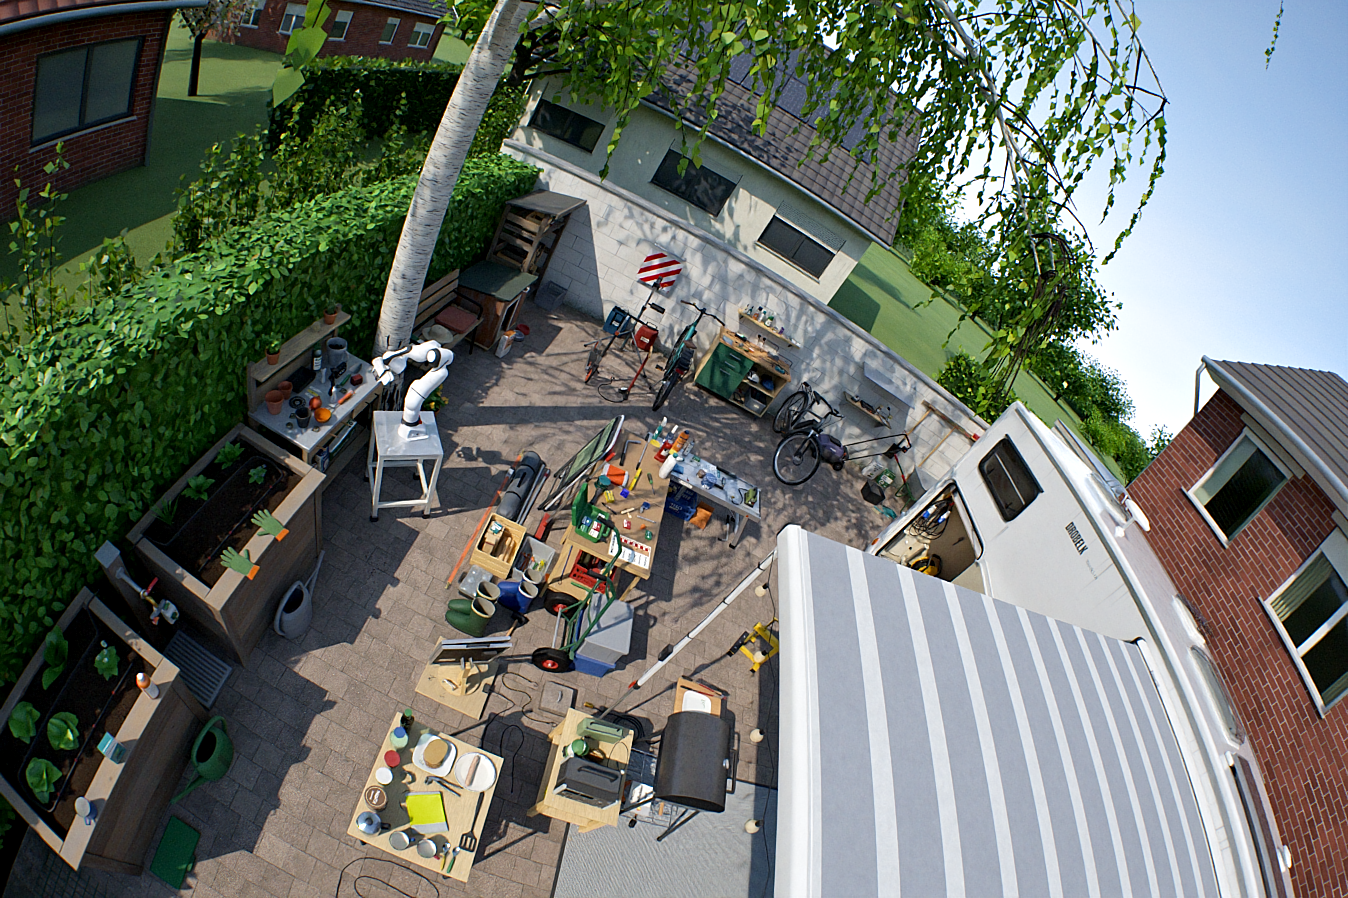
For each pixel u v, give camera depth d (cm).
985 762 132.9
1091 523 296.9
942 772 126.0
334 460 360.4
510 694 316.5
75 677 110.9
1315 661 321.8
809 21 112.2
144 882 105.7
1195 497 465.2
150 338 156.0
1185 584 432.8
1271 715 254.6
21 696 82.3
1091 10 110.8
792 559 174.7
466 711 289.3
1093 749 149.6
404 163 459.9
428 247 300.3
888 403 764.8
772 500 634.6
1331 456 264.1
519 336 608.1
